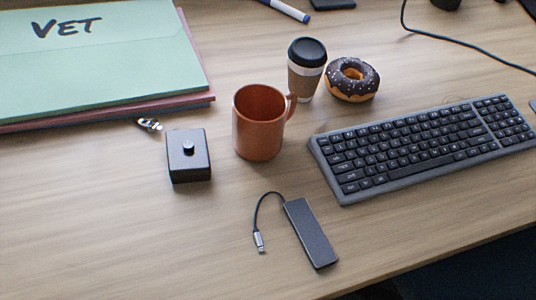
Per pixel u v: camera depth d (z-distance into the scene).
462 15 1.143
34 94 0.689
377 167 0.774
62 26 0.780
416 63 0.993
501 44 1.107
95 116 0.712
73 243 0.611
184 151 0.691
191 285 0.614
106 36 0.789
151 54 0.788
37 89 0.696
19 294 0.561
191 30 0.897
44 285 0.573
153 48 0.798
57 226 0.619
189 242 0.648
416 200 0.779
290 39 0.947
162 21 0.841
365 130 0.812
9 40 0.738
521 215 0.811
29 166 0.660
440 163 0.813
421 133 0.840
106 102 0.712
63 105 0.690
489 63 1.051
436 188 0.804
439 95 0.949
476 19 1.146
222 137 0.765
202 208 0.682
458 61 1.030
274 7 0.987
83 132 0.712
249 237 0.672
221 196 0.701
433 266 0.905
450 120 0.879
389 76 0.948
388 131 0.832
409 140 0.824
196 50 0.835
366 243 0.709
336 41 0.976
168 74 0.771
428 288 0.875
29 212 0.622
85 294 0.578
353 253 0.695
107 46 0.777
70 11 0.805
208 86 0.779
